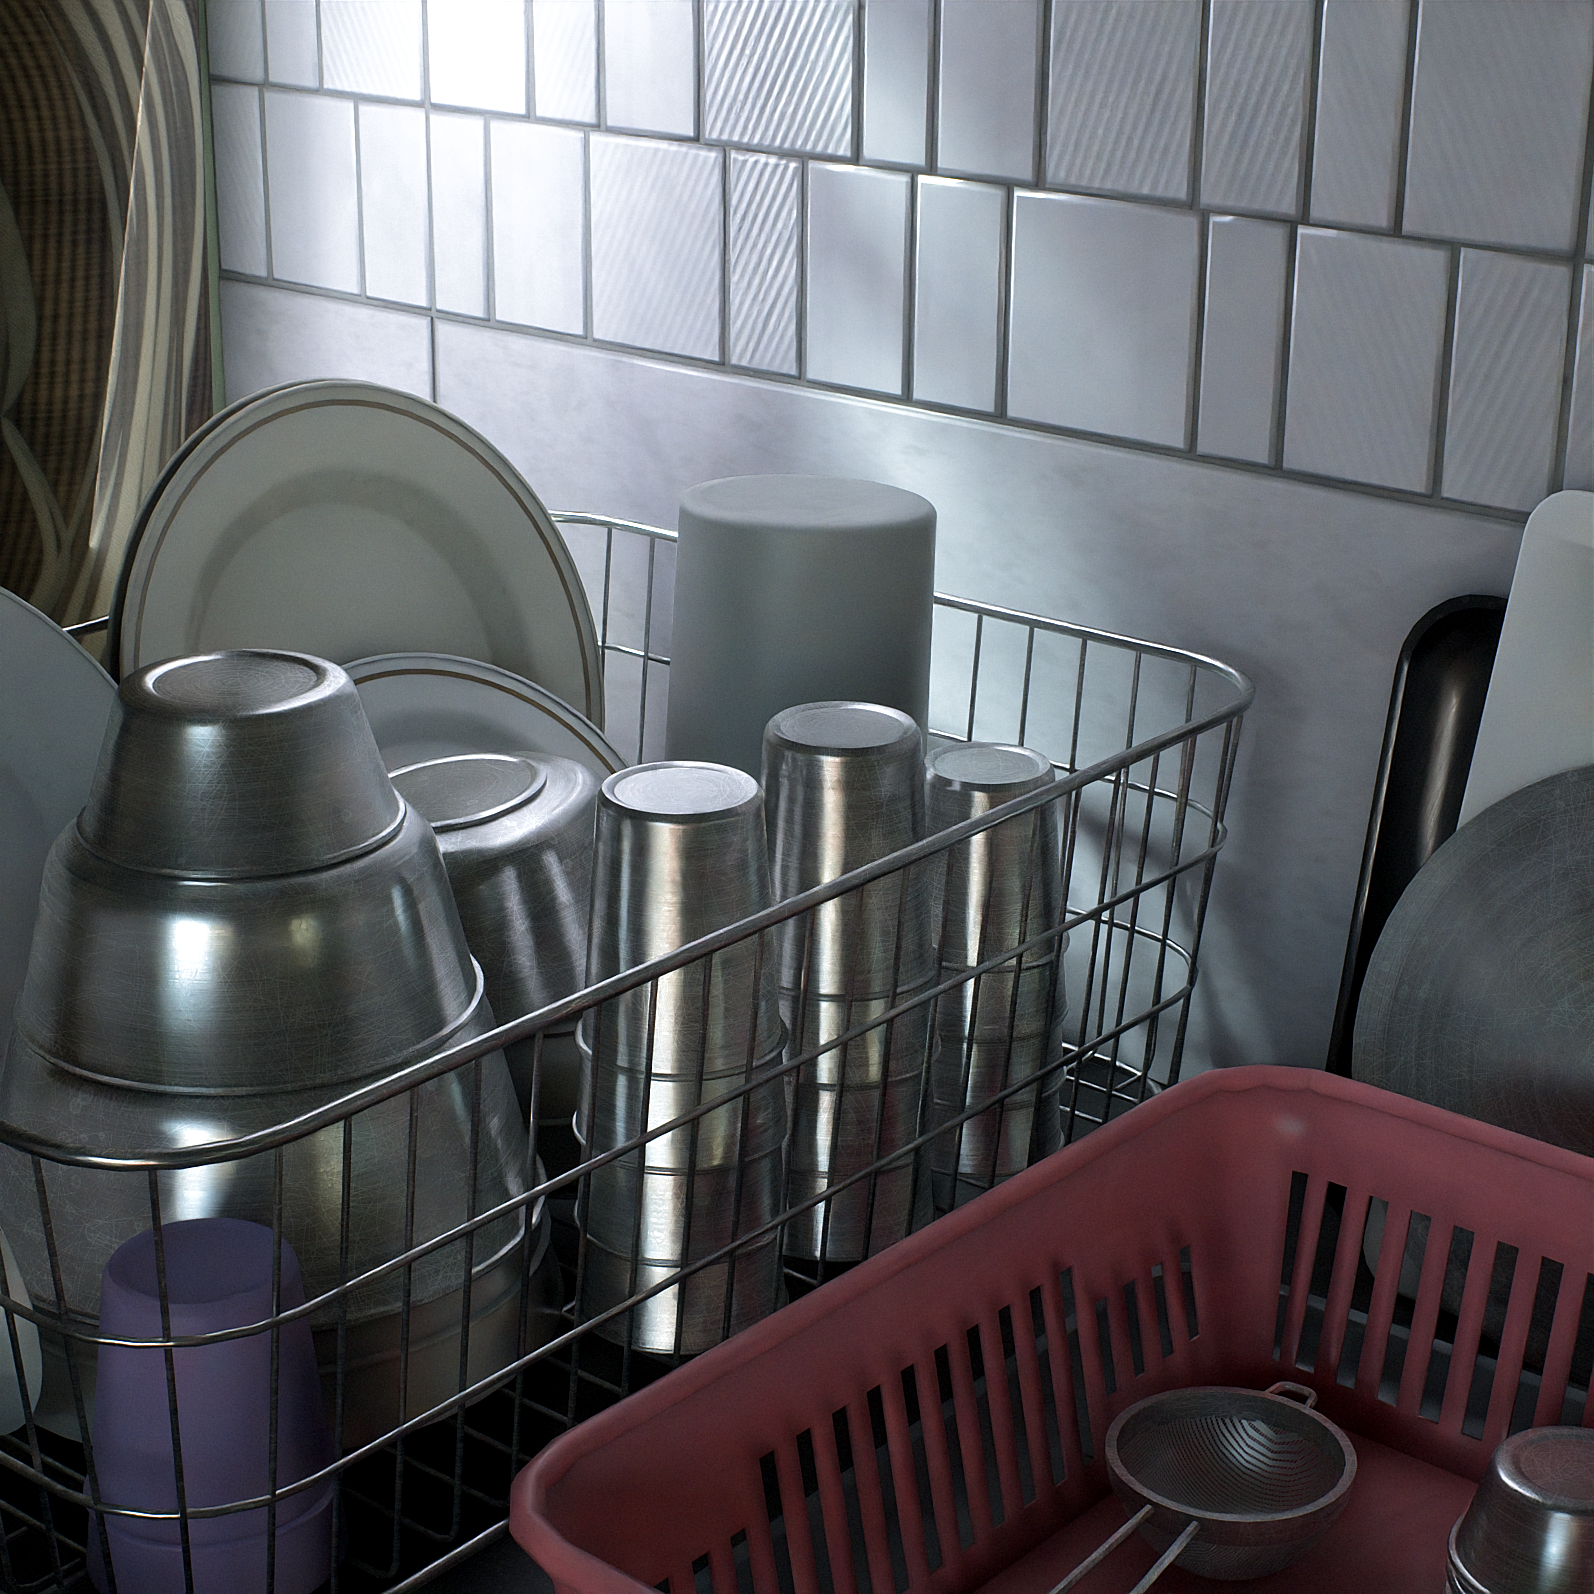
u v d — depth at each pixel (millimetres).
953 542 1348
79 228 1361
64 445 1385
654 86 1389
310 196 1554
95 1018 999
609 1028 1043
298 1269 929
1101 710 1320
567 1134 1157
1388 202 1171
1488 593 1187
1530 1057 1131
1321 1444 1010
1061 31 1245
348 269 1550
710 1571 891
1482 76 1134
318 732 1003
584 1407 1099
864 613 1211
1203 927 1315
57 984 1011
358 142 1523
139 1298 903
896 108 1307
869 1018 1105
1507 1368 1033
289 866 994
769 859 1101
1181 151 1224
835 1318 926
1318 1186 1075
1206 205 1223
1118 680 1310
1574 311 1136
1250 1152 1079
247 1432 912
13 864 1198
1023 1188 993
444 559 1401
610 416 1460
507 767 1223
